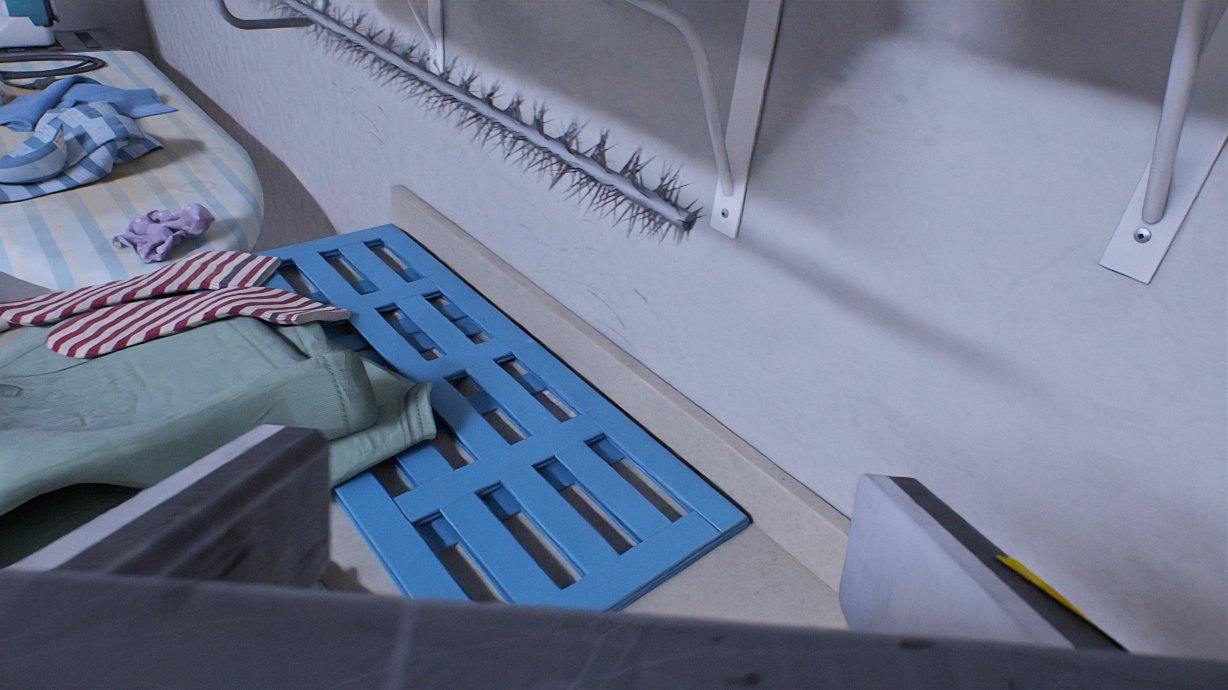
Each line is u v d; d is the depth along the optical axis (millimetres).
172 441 468
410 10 788
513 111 206
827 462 531
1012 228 389
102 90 1196
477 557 525
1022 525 433
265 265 780
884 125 426
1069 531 413
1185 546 371
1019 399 412
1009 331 406
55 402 572
